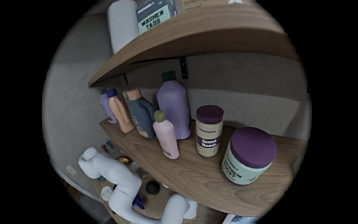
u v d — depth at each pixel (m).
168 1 0.131
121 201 0.189
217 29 0.060
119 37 0.242
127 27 0.233
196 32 0.070
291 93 0.184
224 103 0.378
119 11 0.185
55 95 0.321
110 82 0.720
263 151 0.137
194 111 0.492
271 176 0.160
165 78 0.333
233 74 0.300
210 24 0.059
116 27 0.219
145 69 0.531
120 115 0.445
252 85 0.277
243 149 0.159
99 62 0.587
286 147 0.209
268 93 0.250
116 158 0.788
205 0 0.095
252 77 0.264
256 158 0.132
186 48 0.154
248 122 0.350
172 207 0.229
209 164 0.273
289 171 0.130
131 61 0.175
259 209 0.097
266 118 0.292
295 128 0.206
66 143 0.417
